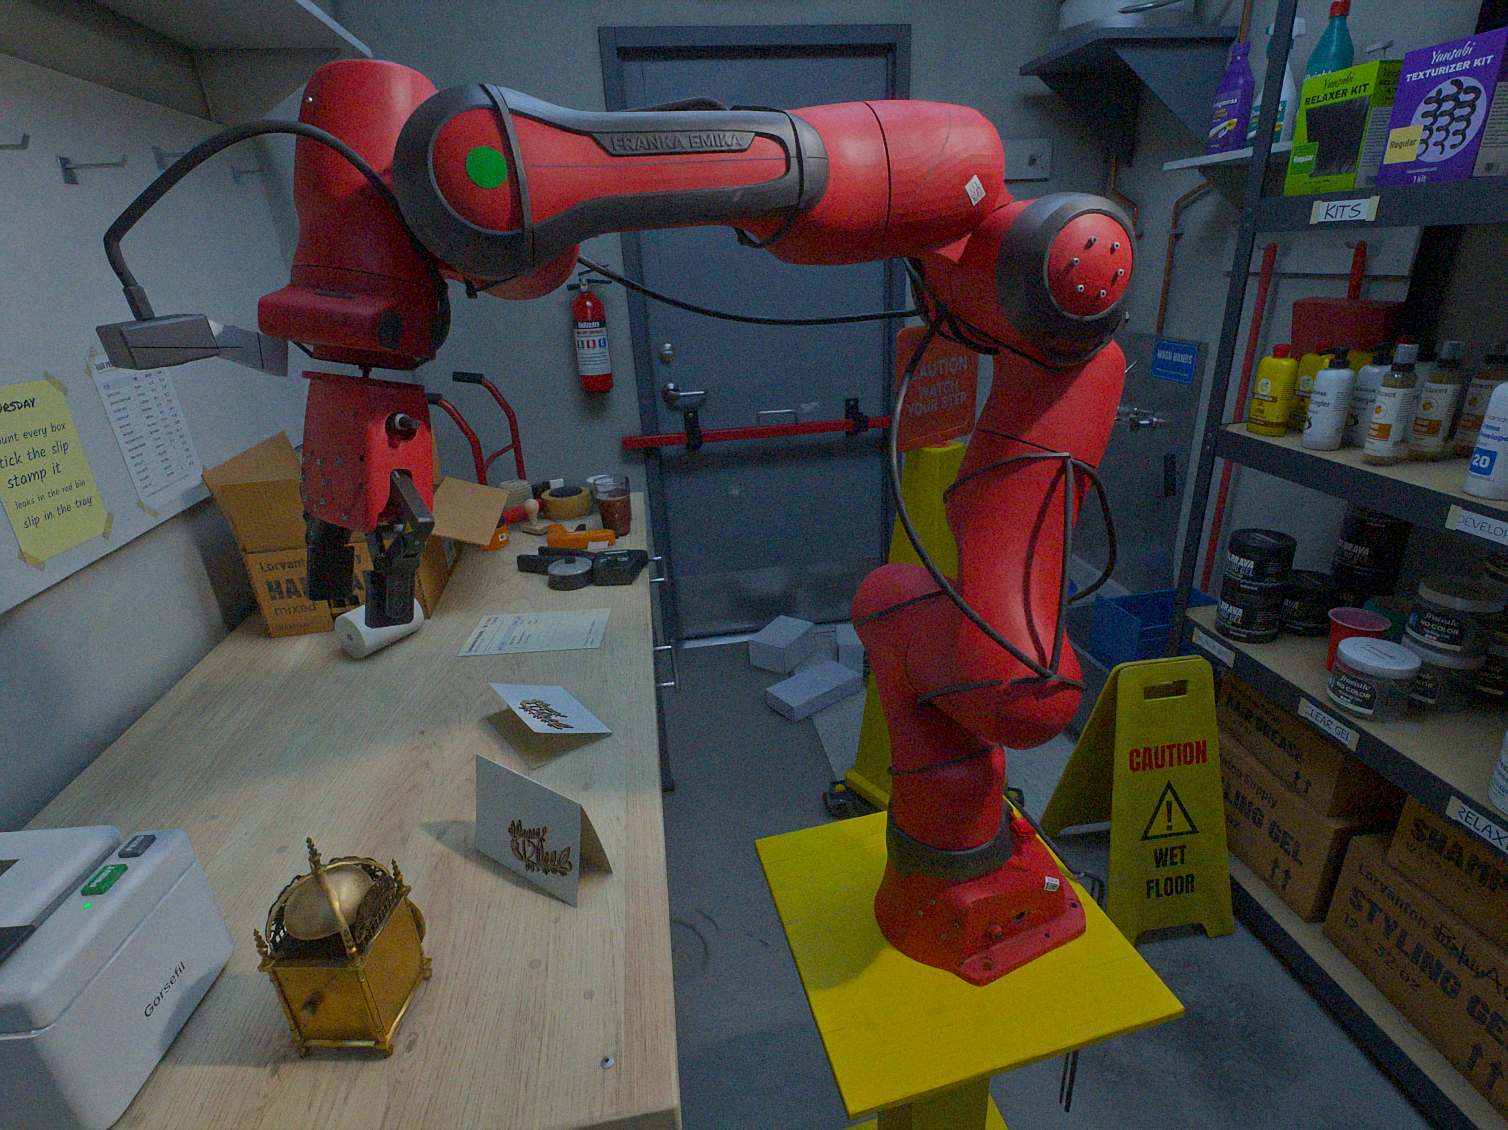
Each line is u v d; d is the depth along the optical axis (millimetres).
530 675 1093
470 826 805
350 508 503
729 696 2672
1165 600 2146
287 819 829
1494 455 1106
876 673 742
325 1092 550
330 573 566
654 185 444
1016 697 592
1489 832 1140
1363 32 1683
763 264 2596
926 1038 703
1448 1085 1270
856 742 2385
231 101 1412
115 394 1050
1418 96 1153
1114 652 2048
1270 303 2005
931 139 530
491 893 717
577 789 853
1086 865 1879
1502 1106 1221
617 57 2296
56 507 926
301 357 1642
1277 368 1478
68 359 973
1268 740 1647
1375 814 1514
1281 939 1573
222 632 1276
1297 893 1590
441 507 1350
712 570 2980
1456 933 1270
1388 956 1404
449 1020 599
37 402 914
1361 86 1238
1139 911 1640
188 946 607
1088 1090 1384
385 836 796
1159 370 2453
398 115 469
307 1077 561
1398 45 1611
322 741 964
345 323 437
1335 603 1618
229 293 1377
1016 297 542
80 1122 515
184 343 420
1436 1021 1321
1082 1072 1414
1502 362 1271
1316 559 1946
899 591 720
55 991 492
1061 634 586
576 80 2273
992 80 2458
